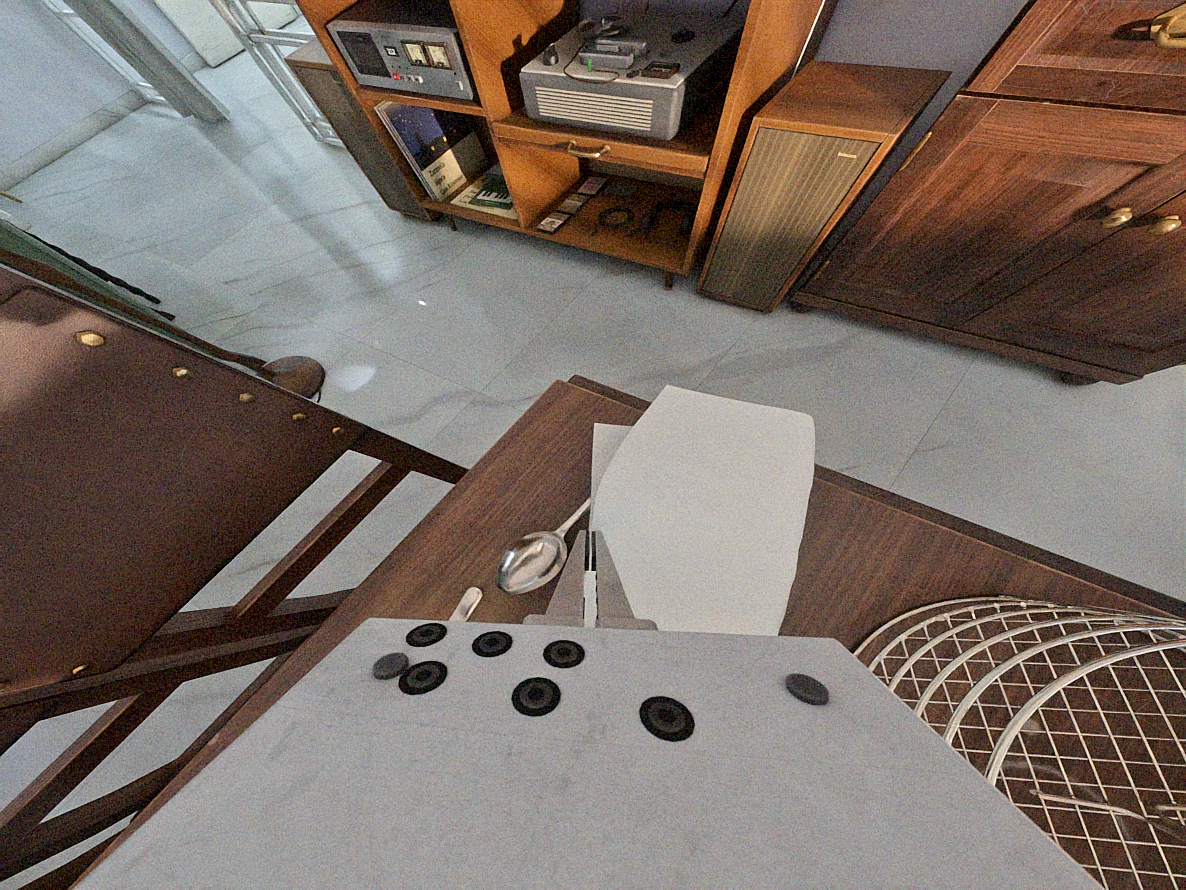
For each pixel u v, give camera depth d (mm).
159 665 380
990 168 625
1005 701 176
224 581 1079
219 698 959
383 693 60
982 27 676
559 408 292
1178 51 453
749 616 192
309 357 1346
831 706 57
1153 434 880
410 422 1193
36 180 2219
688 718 55
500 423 1144
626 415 282
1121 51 471
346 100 1114
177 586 309
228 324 1494
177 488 265
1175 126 501
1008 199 650
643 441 223
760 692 60
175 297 1608
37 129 2184
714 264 1048
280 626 449
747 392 1066
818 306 1058
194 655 411
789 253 909
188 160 2045
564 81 775
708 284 1131
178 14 2224
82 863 450
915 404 986
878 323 1088
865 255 862
